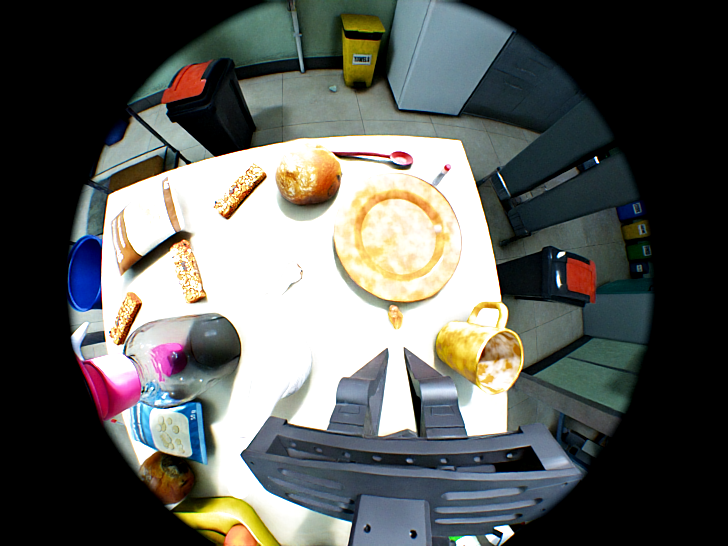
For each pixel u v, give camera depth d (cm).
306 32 79.6
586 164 127.7
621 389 55.0
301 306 24.5
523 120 122.2
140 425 16.5
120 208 21.3
